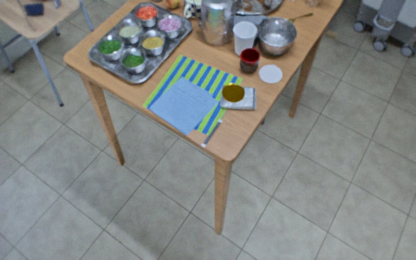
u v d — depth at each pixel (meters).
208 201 1.826
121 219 1.778
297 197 1.837
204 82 1.261
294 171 1.917
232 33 1.358
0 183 1.886
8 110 2.143
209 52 1.342
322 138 2.028
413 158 1.957
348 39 2.456
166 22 1.370
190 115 1.178
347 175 1.904
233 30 1.351
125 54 1.290
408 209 1.800
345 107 2.145
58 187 1.873
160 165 1.938
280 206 1.811
